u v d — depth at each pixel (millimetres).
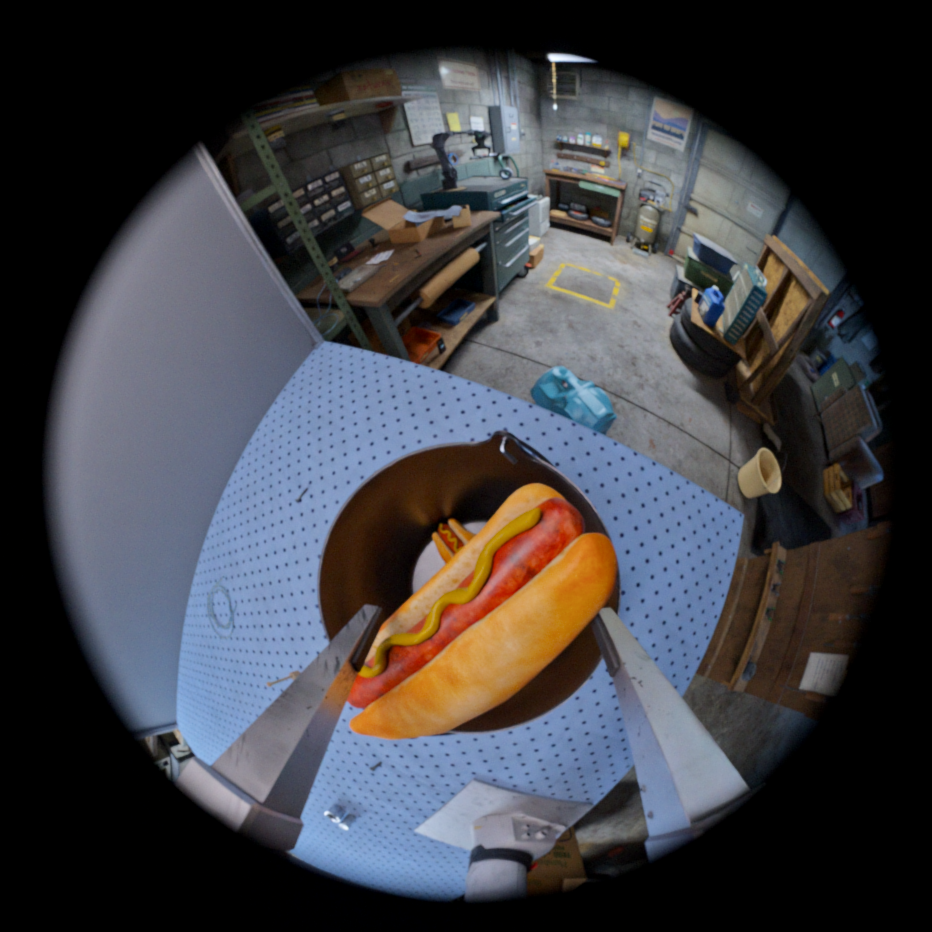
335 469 582
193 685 384
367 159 568
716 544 422
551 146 1495
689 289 1409
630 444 1404
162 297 214
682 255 2038
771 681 370
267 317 530
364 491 317
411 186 1010
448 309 1566
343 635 83
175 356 324
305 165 461
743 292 839
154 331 237
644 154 1034
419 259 860
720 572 399
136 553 307
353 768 326
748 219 875
